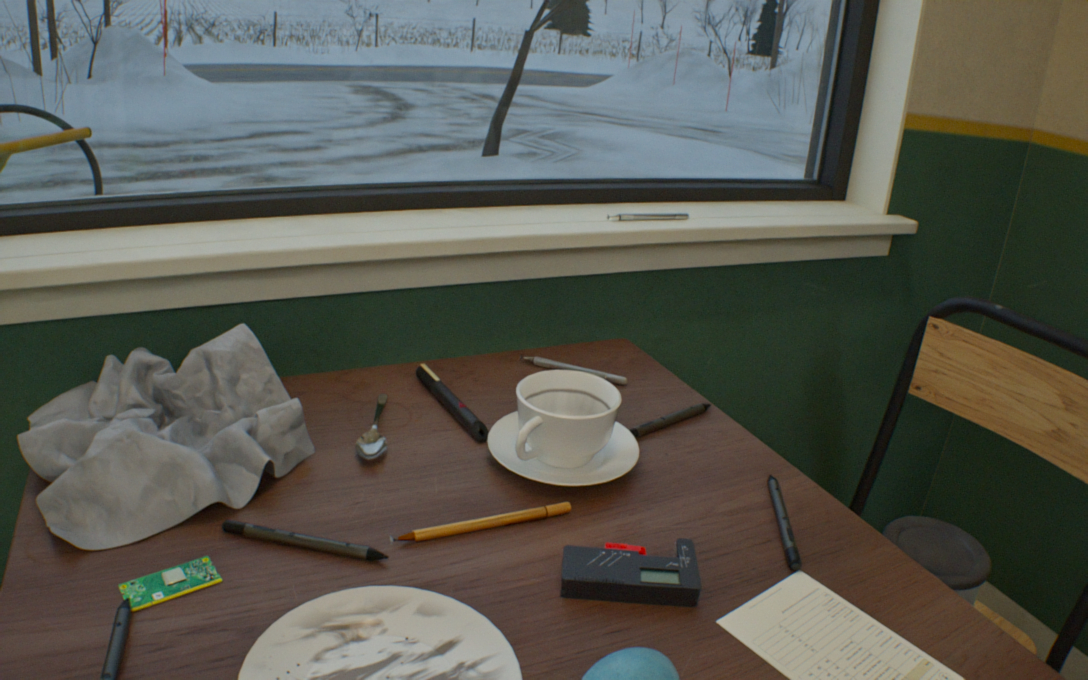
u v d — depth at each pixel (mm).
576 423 654
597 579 538
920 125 1217
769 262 1185
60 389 809
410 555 572
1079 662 1337
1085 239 1289
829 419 1405
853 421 1442
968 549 830
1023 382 934
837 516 657
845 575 582
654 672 409
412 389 823
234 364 708
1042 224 1367
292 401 667
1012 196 1405
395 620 494
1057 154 1319
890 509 1636
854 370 1382
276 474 642
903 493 1635
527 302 1028
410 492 649
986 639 515
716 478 705
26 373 785
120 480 561
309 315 907
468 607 503
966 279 1435
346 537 585
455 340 1005
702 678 477
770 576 577
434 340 991
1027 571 1452
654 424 774
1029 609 1449
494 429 728
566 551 565
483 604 530
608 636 509
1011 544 1486
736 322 1204
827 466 1461
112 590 498
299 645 463
